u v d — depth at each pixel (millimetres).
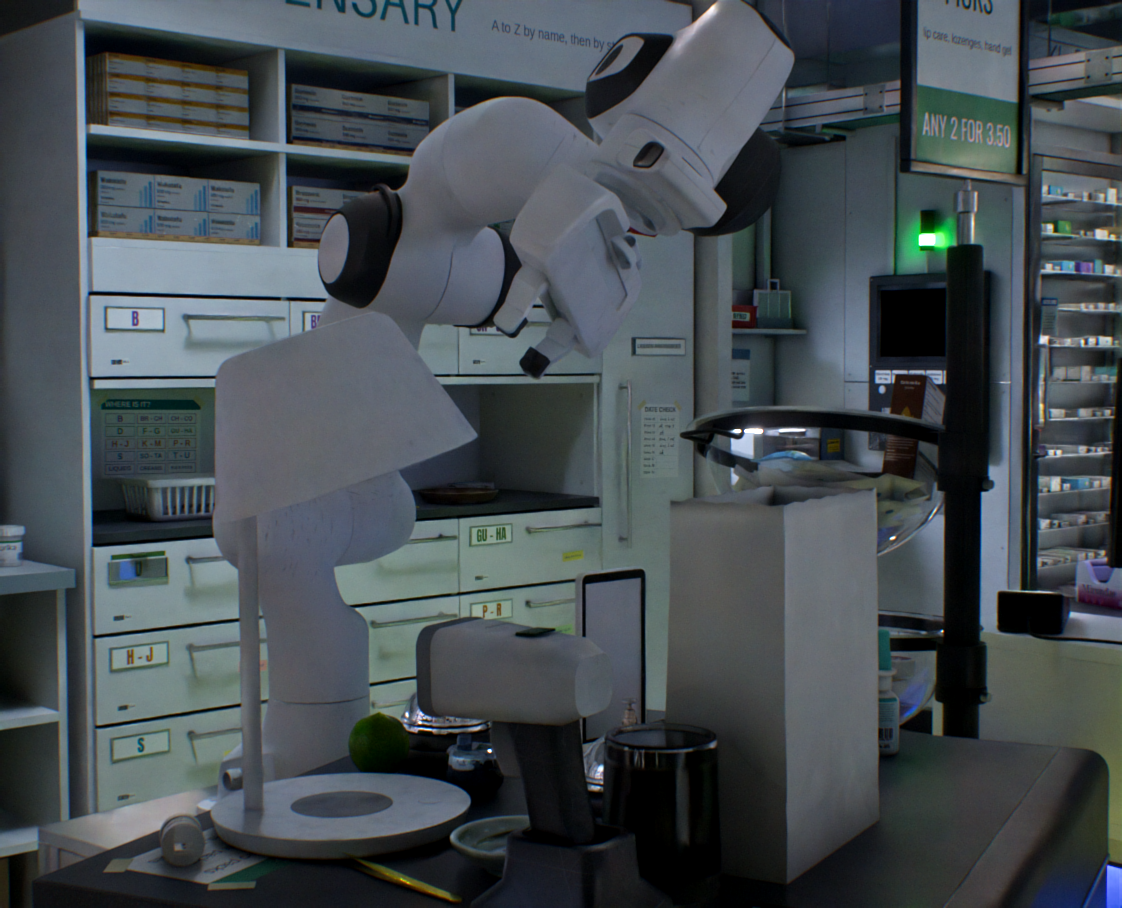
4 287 3766
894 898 1067
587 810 1003
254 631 1216
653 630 4636
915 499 1896
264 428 1146
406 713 1433
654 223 1264
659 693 4661
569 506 4410
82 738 3557
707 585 1125
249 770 1220
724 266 4653
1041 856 1179
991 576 5926
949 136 1730
